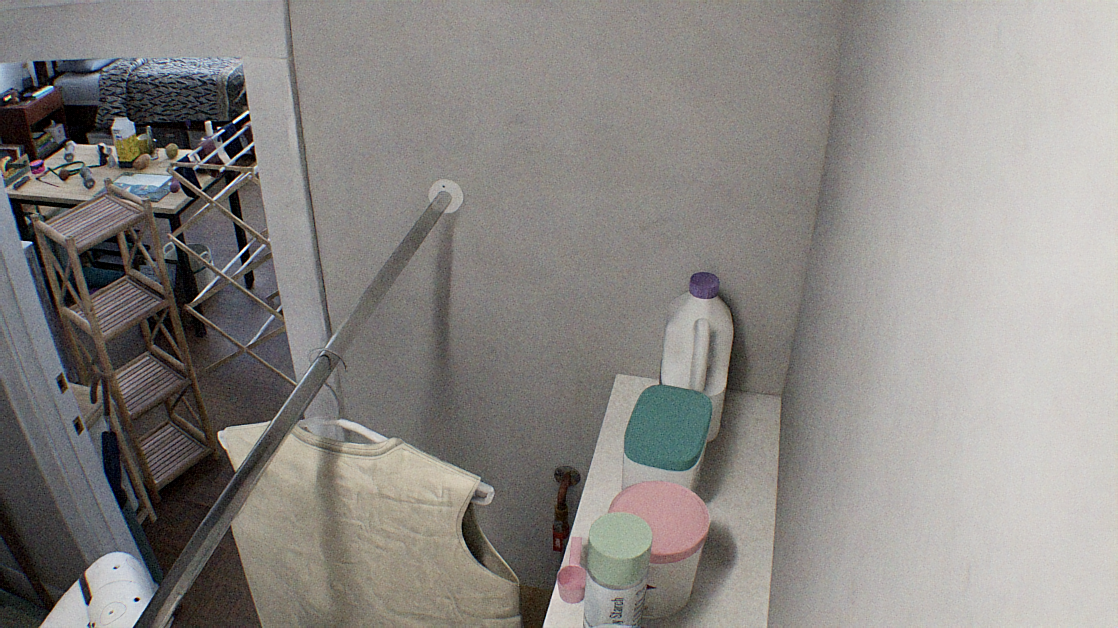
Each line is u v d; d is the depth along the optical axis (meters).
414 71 1.263
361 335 1.569
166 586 0.708
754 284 1.323
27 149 5.685
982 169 0.394
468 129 1.296
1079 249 0.262
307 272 1.525
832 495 0.738
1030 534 0.270
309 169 1.401
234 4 1.265
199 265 4.374
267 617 1.329
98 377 2.509
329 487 1.093
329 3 1.231
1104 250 0.240
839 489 0.707
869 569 0.530
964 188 0.427
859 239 0.789
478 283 1.445
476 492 1.723
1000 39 0.369
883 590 0.479
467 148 1.314
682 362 1.298
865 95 0.826
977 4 0.412
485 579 1.134
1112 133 0.237
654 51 1.163
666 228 1.308
